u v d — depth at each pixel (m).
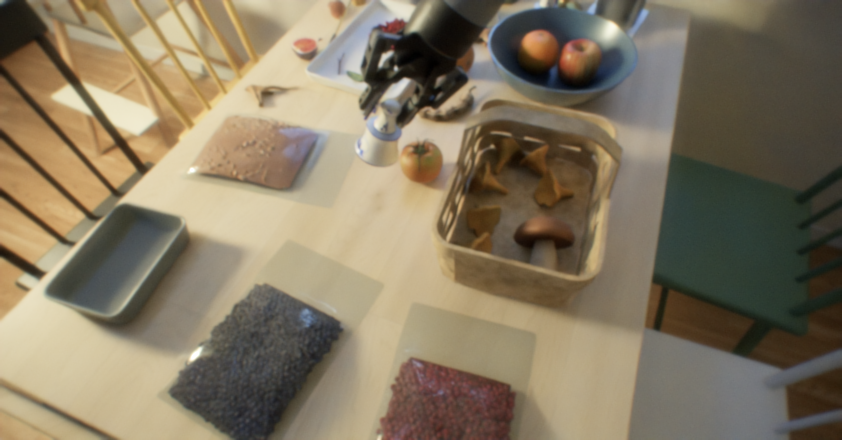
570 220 0.715
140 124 1.481
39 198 1.726
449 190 0.629
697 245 1.035
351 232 0.713
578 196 0.742
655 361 0.886
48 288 0.619
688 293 0.980
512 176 0.768
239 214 0.735
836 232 0.942
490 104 0.741
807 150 1.366
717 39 1.230
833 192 1.435
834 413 0.720
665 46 0.978
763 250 1.026
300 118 0.861
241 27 1.349
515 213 0.724
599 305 0.639
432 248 0.695
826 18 1.107
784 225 1.063
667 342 0.907
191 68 2.142
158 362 0.599
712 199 1.109
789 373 0.817
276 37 1.814
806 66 1.200
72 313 0.640
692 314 1.434
